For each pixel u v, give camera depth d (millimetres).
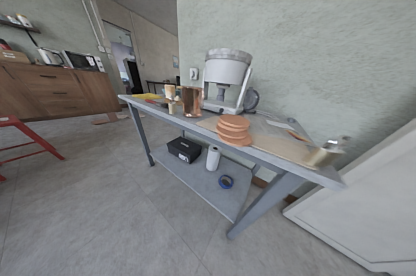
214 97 865
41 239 525
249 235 634
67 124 1606
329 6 396
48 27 1556
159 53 3869
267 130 346
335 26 406
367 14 361
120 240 553
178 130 1867
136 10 2820
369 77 409
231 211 573
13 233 532
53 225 575
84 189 766
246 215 404
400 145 340
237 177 797
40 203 659
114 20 2669
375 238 485
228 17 590
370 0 348
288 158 209
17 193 694
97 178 856
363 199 455
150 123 2008
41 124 1519
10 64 1268
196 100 342
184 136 1305
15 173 816
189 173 779
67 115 1809
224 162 938
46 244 512
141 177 912
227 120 281
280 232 666
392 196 399
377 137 458
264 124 405
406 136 326
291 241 631
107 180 851
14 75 1312
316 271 533
